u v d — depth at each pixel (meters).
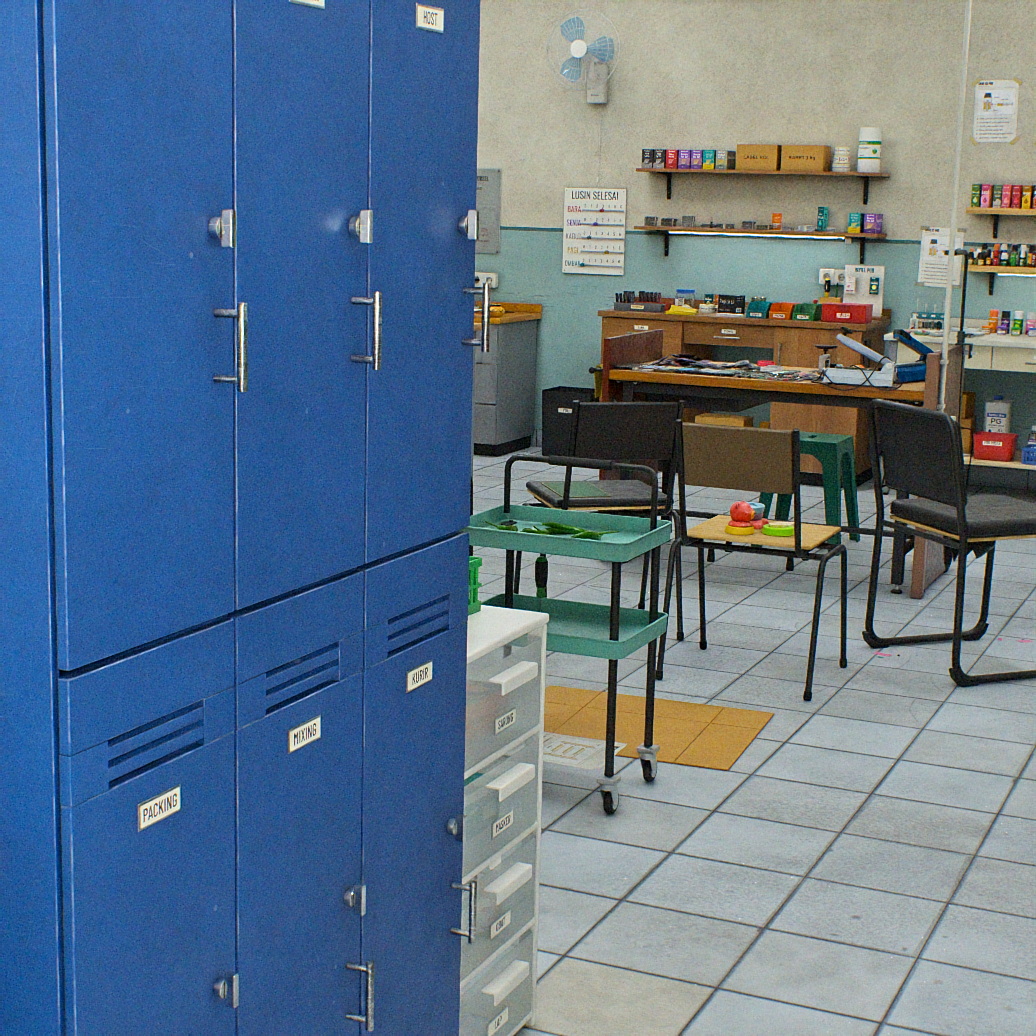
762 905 3.599
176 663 1.890
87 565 1.734
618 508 5.647
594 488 5.805
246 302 1.945
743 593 6.439
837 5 8.974
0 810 1.783
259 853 2.084
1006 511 5.417
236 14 1.874
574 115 9.642
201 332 1.872
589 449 5.497
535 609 4.410
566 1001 3.149
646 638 4.131
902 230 9.014
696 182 9.419
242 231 1.924
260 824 2.080
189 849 1.948
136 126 1.737
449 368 2.417
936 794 4.302
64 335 1.669
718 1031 3.050
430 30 2.270
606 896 3.624
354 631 2.243
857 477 8.894
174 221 1.810
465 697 2.568
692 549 7.220
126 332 1.755
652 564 4.222
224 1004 2.046
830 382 6.454
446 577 2.472
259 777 2.068
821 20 9.019
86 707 1.755
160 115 1.771
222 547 1.949
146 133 1.753
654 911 3.555
